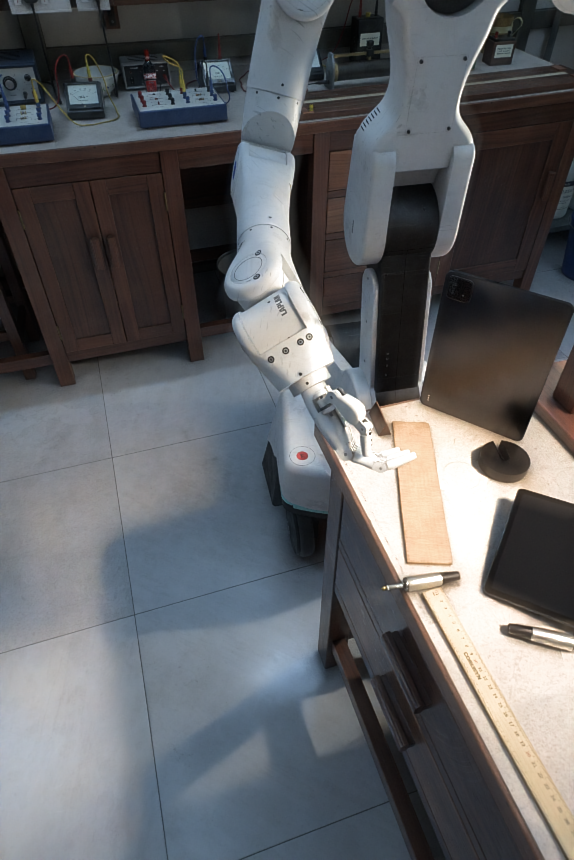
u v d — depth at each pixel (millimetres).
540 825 573
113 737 1375
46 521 1810
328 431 710
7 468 1964
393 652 852
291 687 1453
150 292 2116
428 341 2463
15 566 1698
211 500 1866
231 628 1561
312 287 2303
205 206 2592
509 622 719
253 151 939
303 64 902
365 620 1035
